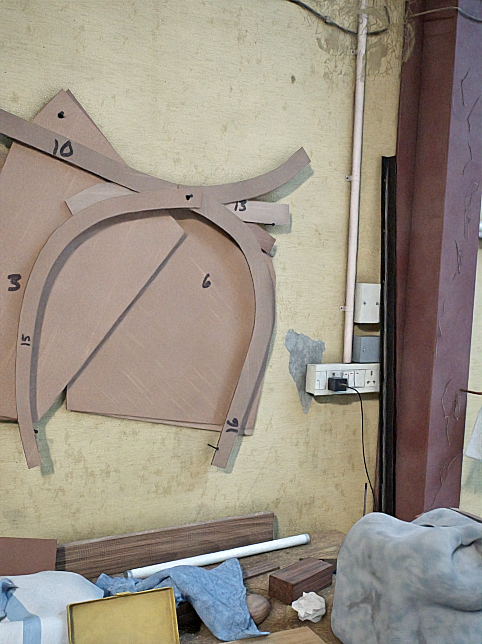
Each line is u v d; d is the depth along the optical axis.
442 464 2.081
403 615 1.325
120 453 1.776
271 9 1.895
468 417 2.435
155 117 1.750
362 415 2.008
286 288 1.996
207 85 1.816
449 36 2.078
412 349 2.195
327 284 2.071
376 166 2.129
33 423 1.656
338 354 2.114
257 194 1.875
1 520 1.636
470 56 2.000
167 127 1.769
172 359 1.818
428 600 1.341
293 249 1.998
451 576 1.300
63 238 1.607
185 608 1.504
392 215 2.119
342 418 2.143
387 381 2.133
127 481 1.793
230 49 1.842
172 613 1.357
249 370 1.903
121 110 1.703
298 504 2.083
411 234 2.201
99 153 1.644
